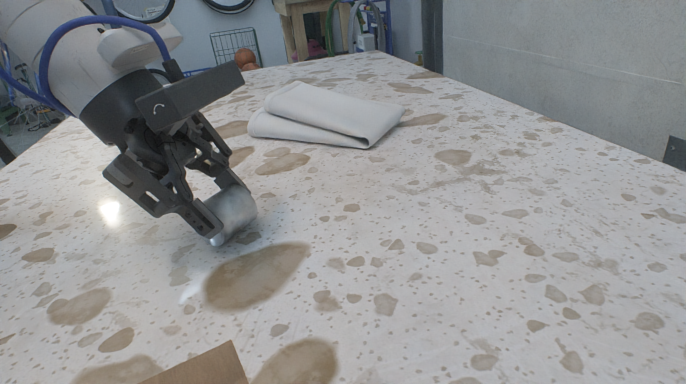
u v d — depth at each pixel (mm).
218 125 772
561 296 295
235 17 4429
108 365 284
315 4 3158
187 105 309
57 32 303
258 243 400
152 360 284
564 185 434
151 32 313
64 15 325
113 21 307
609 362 244
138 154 344
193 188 531
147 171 370
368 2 2005
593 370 240
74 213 505
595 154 491
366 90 882
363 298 316
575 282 306
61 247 435
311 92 669
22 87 334
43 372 285
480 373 247
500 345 263
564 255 334
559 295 296
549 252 340
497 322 280
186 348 290
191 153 393
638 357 244
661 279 299
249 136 693
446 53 1796
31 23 315
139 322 319
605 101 1032
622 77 967
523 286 308
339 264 357
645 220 364
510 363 251
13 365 294
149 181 332
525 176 461
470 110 688
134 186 330
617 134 1019
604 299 288
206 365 273
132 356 289
